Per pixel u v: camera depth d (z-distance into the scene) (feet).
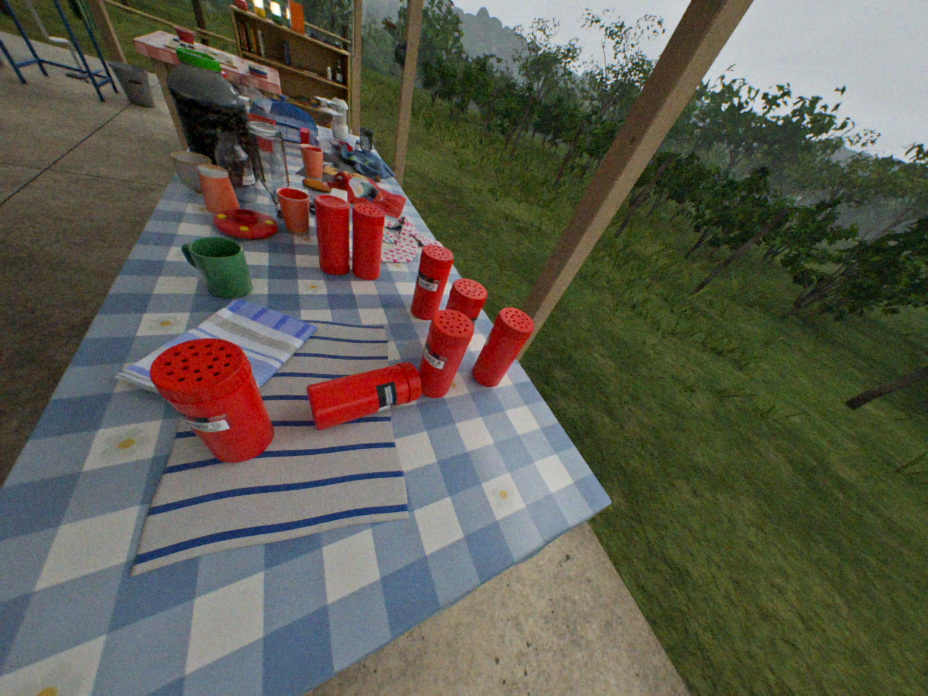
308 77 11.136
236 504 1.152
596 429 5.653
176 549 1.012
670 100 2.210
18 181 5.355
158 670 0.834
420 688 2.548
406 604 1.102
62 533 0.959
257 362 1.555
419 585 1.154
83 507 1.016
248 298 1.933
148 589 0.933
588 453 5.161
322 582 1.072
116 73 8.809
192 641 0.889
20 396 3.117
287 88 11.128
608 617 3.382
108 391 1.292
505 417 1.903
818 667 3.815
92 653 0.821
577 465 1.812
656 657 3.253
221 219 2.322
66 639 0.823
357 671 2.504
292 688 0.885
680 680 3.173
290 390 1.563
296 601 1.017
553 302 3.688
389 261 2.802
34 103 7.494
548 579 3.465
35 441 1.099
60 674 0.783
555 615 3.234
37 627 0.822
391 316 2.261
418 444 1.577
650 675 3.122
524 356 6.586
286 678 0.895
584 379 6.684
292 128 4.898
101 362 1.368
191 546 1.028
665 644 3.370
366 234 2.187
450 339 1.436
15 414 2.999
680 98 2.232
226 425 1.037
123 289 1.683
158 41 6.300
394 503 1.331
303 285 2.195
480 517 1.410
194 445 1.246
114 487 1.077
